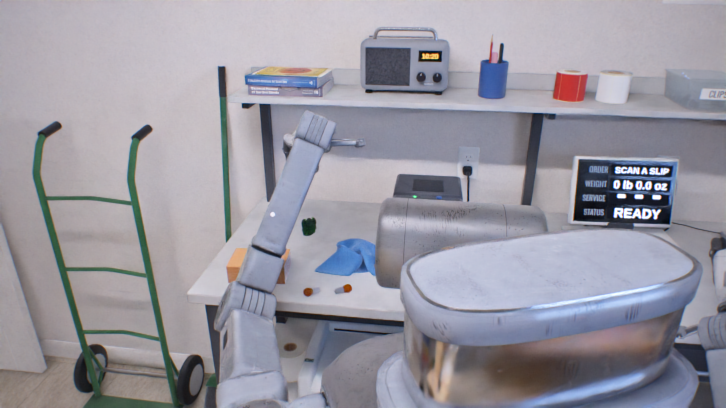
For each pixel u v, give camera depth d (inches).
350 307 49.90
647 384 17.48
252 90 59.87
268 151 69.71
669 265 16.52
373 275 54.75
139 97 71.84
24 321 84.83
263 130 68.60
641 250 17.43
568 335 15.20
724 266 43.29
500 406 15.87
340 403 24.93
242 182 74.98
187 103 71.24
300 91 59.15
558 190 69.08
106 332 79.03
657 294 15.38
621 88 55.92
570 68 62.72
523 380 15.59
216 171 74.83
